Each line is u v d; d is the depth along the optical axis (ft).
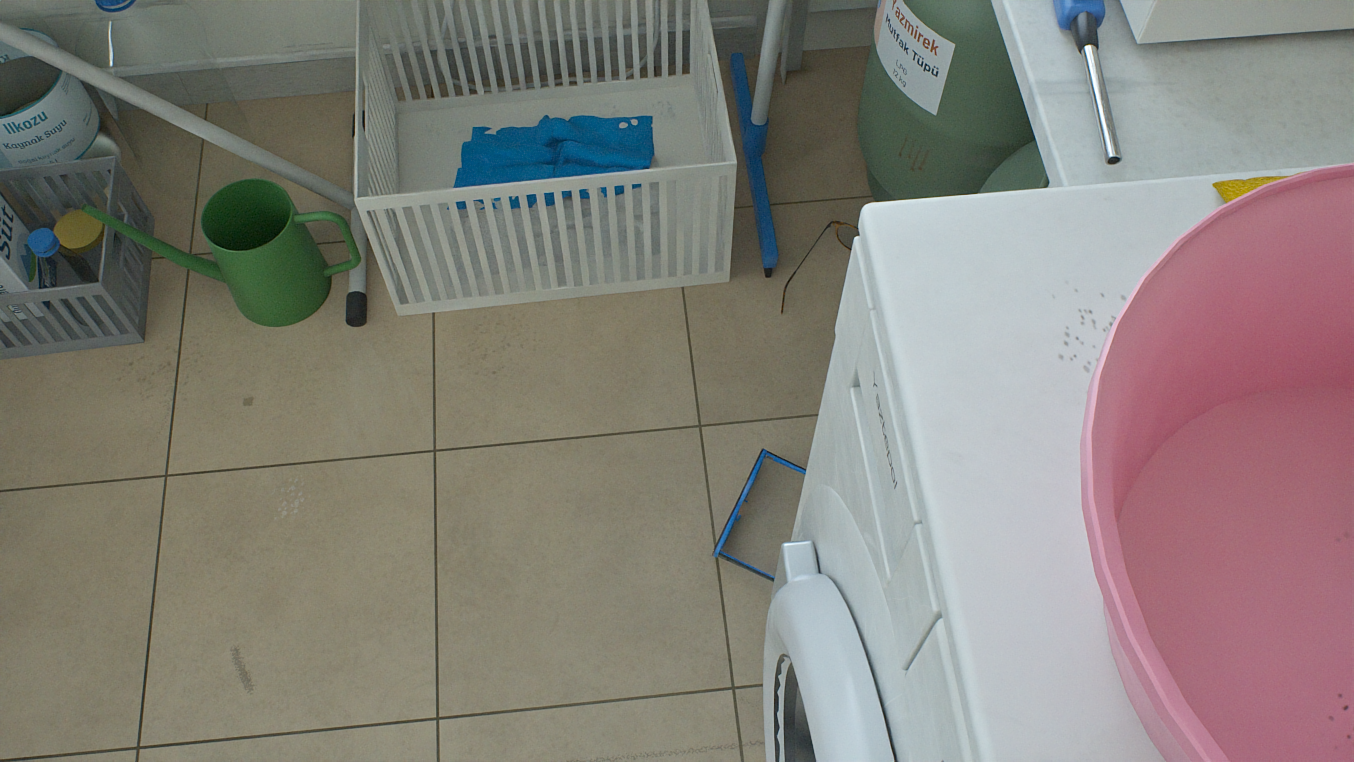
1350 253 1.711
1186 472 1.827
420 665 4.518
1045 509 1.813
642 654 4.538
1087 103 2.411
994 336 1.959
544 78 5.918
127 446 4.958
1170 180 2.114
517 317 5.255
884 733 2.252
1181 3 2.345
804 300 5.294
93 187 5.248
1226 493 1.810
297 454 4.940
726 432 4.985
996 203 2.088
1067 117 2.393
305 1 5.402
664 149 5.685
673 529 4.780
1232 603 1.728
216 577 4.685
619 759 4.352
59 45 5.465
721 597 4.645
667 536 4.765
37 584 4.671
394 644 4.557
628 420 5.012
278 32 5.543
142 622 4.598
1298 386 1.897
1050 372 1.926
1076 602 1.743
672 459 4.926
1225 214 1.606
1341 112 2.401
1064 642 1.715
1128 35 2.501
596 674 4.501
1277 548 1.768
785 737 3.243
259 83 5.769
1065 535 1.793
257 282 4.957
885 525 2.186
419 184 5.589
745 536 4.765
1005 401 1.901
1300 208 1.636
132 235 4.937
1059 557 1.776
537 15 5.622
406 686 4.480
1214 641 1.701
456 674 4.502
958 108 4.560
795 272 5.236
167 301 5.299
